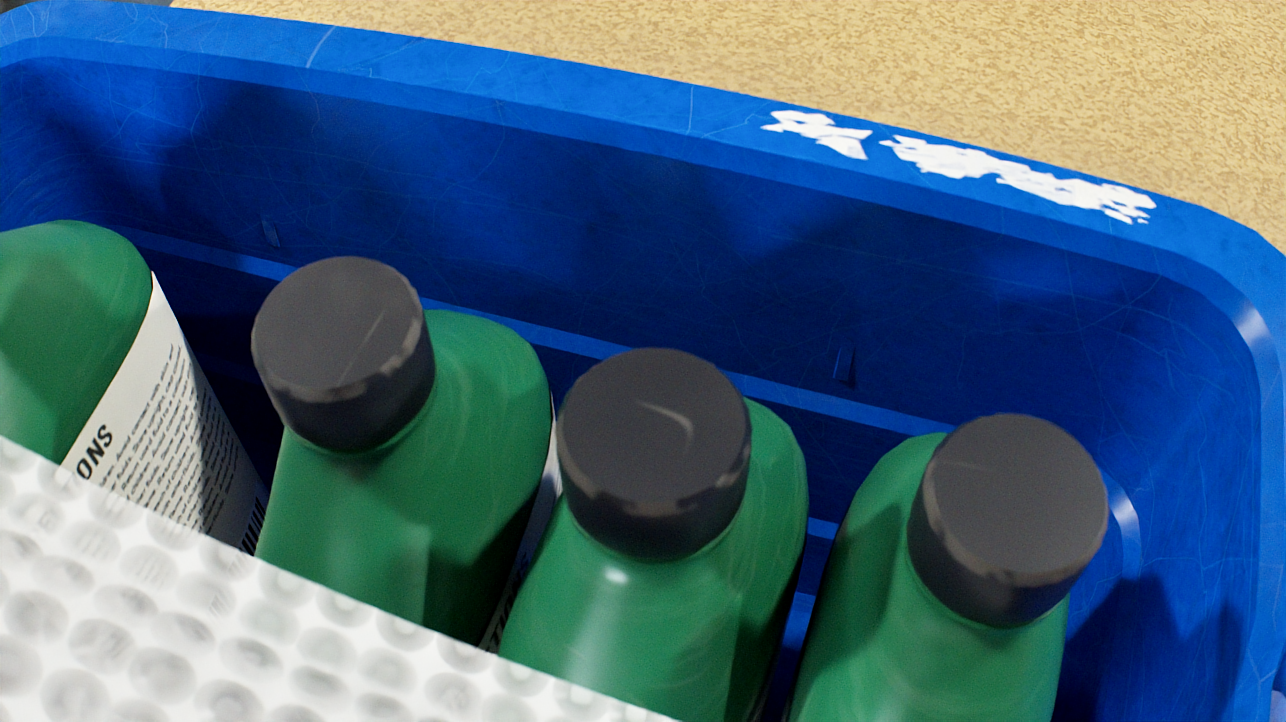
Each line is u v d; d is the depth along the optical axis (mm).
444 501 232
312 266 215
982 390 317
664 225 306
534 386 270
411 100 298
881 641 209
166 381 320
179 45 312
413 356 206
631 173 294
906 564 201
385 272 214
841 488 367
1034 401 313
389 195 330
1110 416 306
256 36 312
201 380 347
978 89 480
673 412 195
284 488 229
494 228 327
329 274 214
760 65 488
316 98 306
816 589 412
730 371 344
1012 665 201
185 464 338
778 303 316
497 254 335
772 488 237
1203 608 245
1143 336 281
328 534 224
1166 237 263
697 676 213
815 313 314
